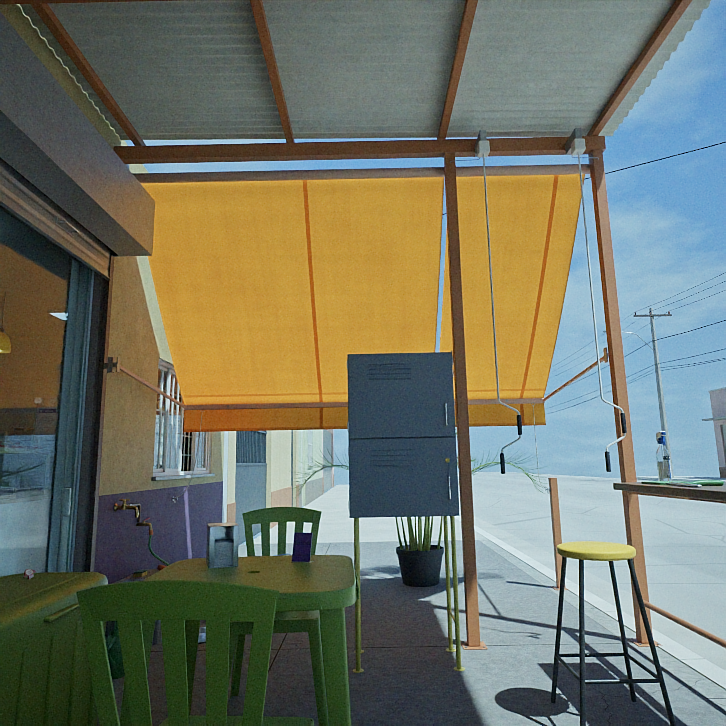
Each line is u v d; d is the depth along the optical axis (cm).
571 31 302.9
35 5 271.7
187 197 412.1
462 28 291.1
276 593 106.4
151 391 451.1
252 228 423.0
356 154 388.9
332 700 159.7
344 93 354.3
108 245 358.8
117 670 292.9
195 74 335.3
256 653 106.2
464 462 350.1
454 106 368.3
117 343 391.3
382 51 317.4
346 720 158.7
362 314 459.7
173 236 425.6
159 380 688.7
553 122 384.0
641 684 272.3
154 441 455.3
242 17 294.4
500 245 430.6
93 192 297.2
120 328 396.5
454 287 370.6
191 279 442.7
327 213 418.0
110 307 369.3
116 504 383.2
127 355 407.2
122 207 332.5
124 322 403.3
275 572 192.7
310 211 417.3
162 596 105.3
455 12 292.1
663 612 305.7
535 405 510.6
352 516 306.5
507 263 437.8
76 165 280.2
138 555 419.6
